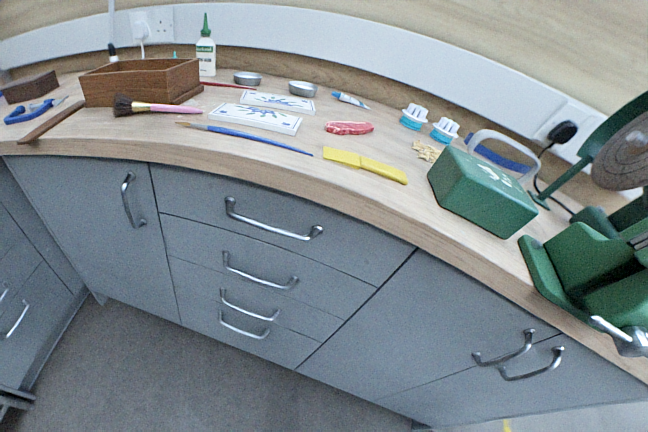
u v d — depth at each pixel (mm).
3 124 431
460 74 292
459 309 343
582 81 192
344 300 492
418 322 428
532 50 208
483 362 406
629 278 114
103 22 448
